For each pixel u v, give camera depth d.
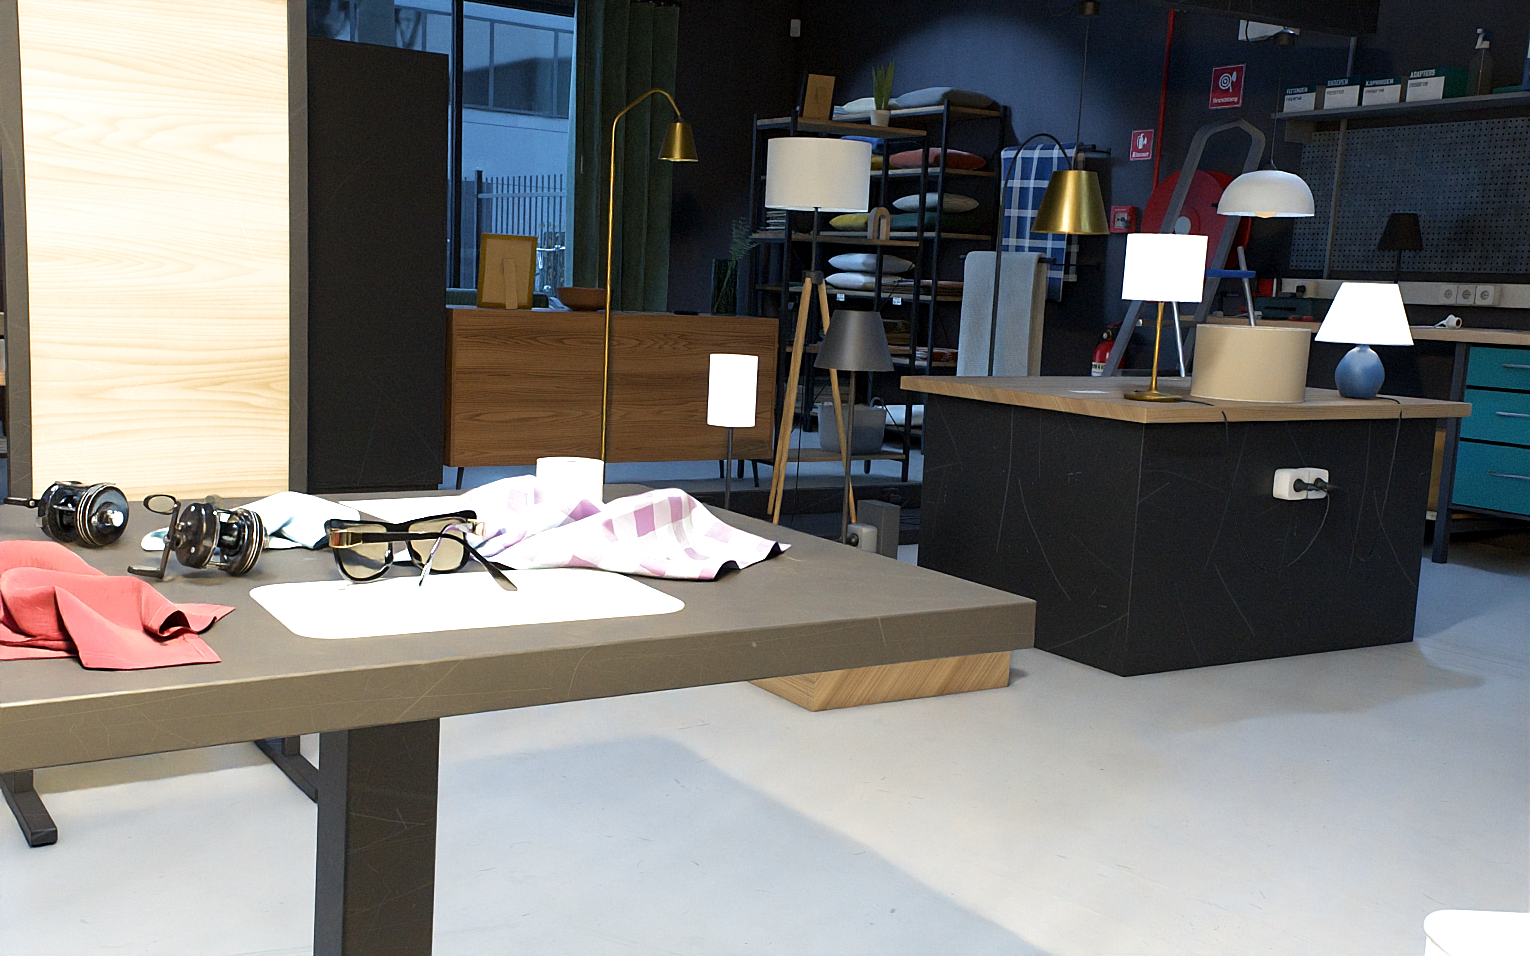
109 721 0.916
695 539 1.427
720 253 10.839
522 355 6.693
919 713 3.719
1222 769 3.417
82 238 2.789
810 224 7.565
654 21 10.232
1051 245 8.675
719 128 10.699
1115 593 4.175
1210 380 4.424
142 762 3.139
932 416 4.788
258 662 0.990
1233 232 6.794
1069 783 3.260
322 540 1.379
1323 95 7.145
